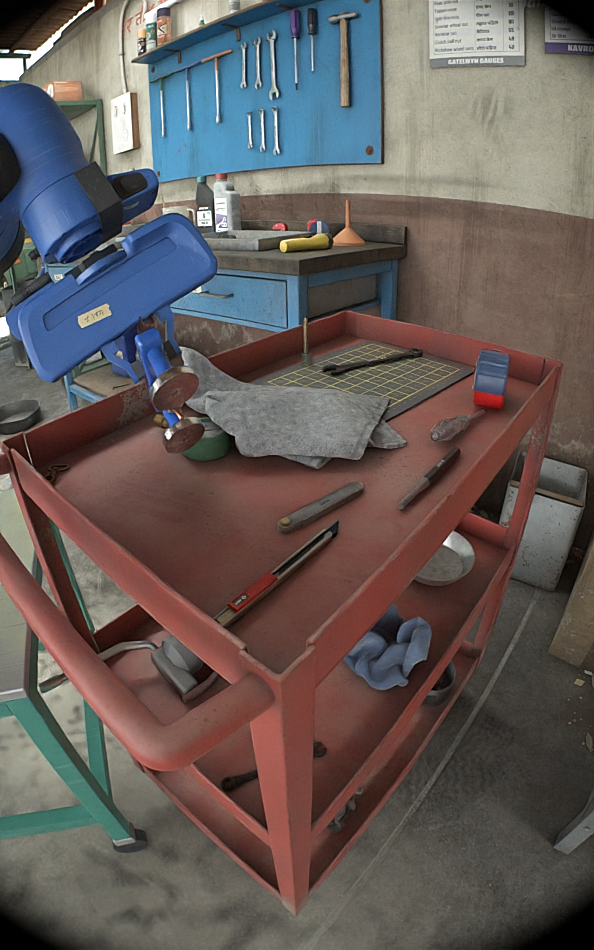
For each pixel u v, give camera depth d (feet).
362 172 4.764
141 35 5.469
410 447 1.748
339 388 2.205
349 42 4.028
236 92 5.216
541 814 2.513
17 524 2.348
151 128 6.456
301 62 4.482
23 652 1.646
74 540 1.322
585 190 3.375
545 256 3.902
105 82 6.762
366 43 3.926
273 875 2.107
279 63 4.652
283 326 4.093
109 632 2.214
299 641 1.028
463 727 3.199
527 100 3.319
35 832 1.997
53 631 0.822
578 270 3.741
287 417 1.733
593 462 4.346
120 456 1.743
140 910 2.118
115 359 1.408
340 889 2.269
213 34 4.895
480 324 4.653
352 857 2.444
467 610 2.413
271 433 1.644
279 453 1.622
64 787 2.781
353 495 1.476
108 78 6.671
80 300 1.325
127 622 2.292
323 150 4.875
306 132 4.897
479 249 4.317
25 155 1.107
